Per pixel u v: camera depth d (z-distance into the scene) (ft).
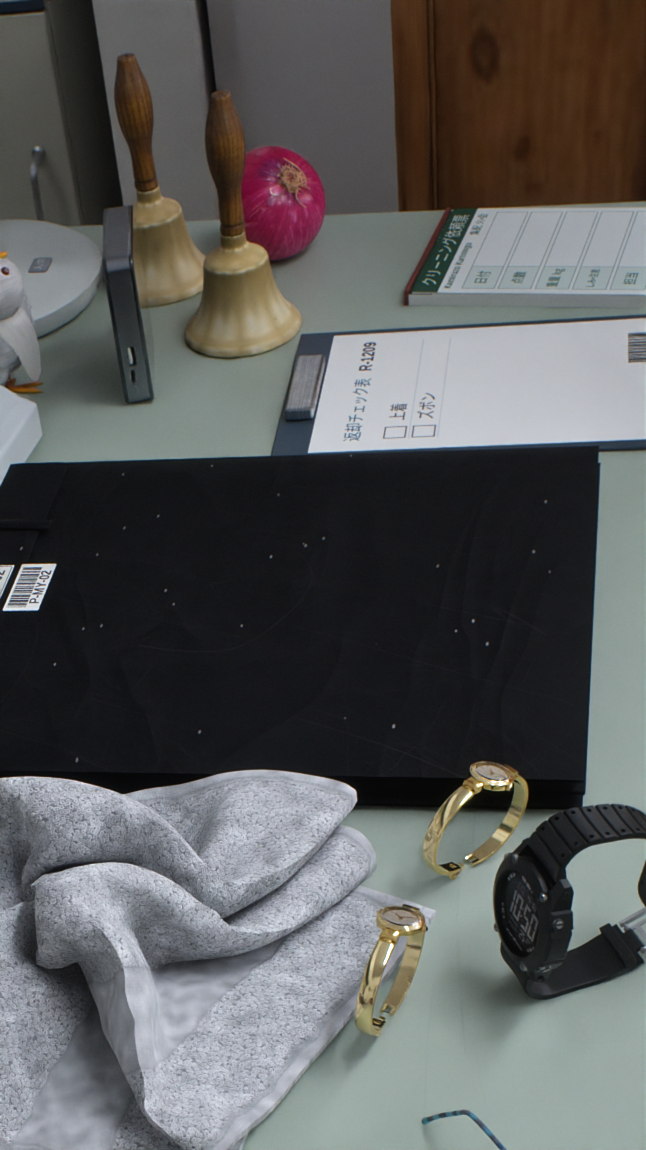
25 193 8.550
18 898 2.598
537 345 3.688
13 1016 2.414
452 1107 2.330
